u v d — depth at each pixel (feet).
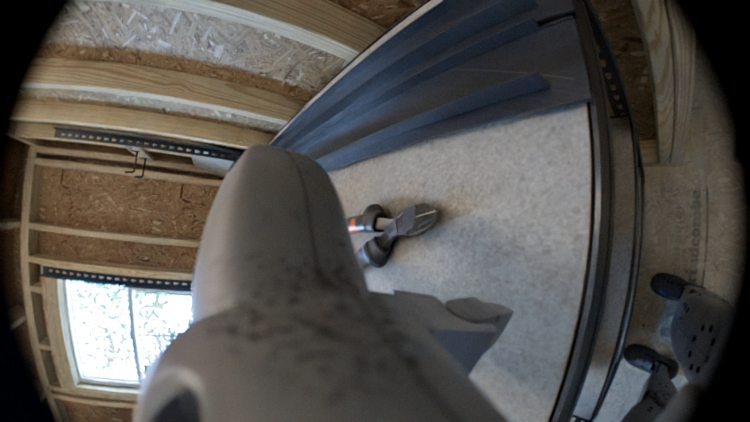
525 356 0.452
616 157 1.243
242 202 0.176
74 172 3.630
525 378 0.441
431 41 0.649
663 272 1.722
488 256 0.560
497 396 0.482
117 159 3.926
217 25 1.292
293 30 1.099
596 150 0.378
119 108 2.366
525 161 0.502
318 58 1.722
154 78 1.671
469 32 0.582
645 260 1.906
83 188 3.791
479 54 0.578
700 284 1.354
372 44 1.108
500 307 0.362
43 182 3.148
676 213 1.650
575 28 0.370
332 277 0.165
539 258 0.462
